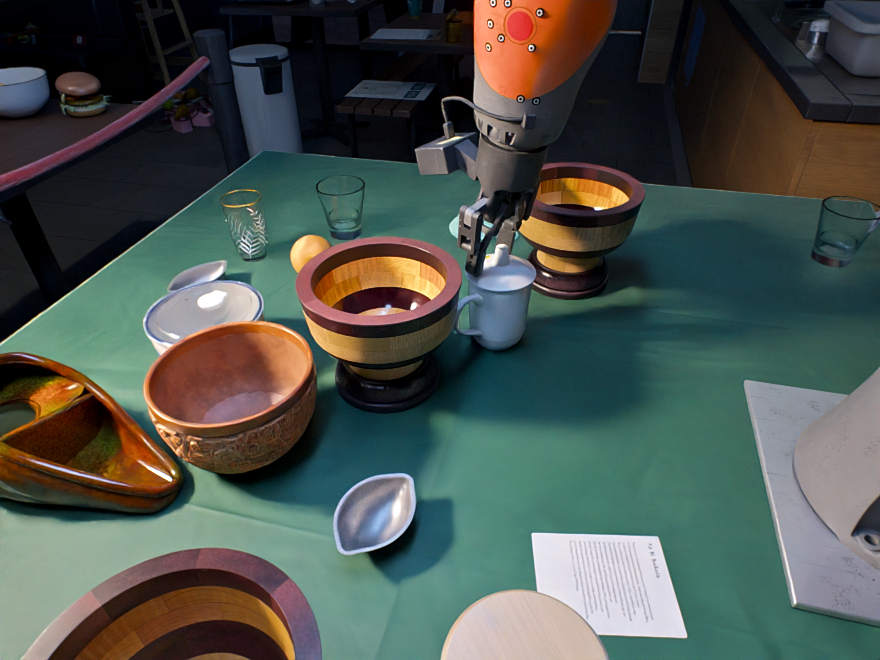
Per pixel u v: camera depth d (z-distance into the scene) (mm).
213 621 428
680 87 3789
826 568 539
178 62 4839
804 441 634
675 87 4392
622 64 5146
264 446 587
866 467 542
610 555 561
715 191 1204
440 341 663
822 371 766
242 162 1579
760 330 836
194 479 639
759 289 919
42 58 3741
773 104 1779
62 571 556
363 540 573
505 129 594
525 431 689
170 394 649
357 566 556
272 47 3108
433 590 536
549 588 536
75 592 539
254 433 570
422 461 655
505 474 640
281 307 895
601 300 900
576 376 764
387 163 1345
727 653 490
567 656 344
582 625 358
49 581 548
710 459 653
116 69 3955
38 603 532
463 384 754
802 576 533
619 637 502
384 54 5548
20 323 2214
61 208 2993
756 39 1968
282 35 5693
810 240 1039
